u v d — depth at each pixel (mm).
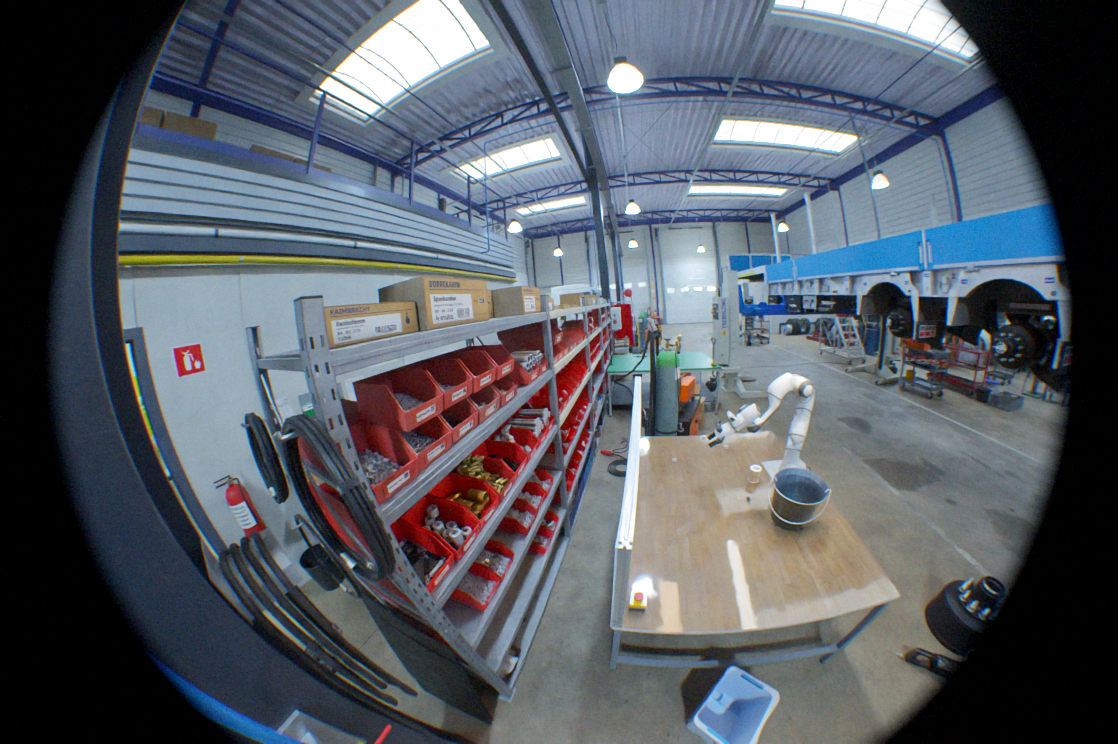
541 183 11235
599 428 3646
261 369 533
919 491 920
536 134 7269
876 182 3147
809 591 507
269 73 1788
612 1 2374
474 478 946
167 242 452
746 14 1998
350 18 1689
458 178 9487
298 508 1232
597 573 1508
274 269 1238
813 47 2034
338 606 959
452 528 712
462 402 872
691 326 16264
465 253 3747
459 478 957
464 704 506
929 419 1594
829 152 5812
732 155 7875
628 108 5977
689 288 17852
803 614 433
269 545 215
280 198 1151
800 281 3535
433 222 3012
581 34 3264
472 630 609
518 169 9878
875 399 2710
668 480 1541
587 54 3873
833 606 394
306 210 1396
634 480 845
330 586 1066
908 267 1209
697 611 632
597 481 2689
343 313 445
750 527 970
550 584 1389
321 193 1495
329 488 700
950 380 1844
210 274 770
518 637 978
